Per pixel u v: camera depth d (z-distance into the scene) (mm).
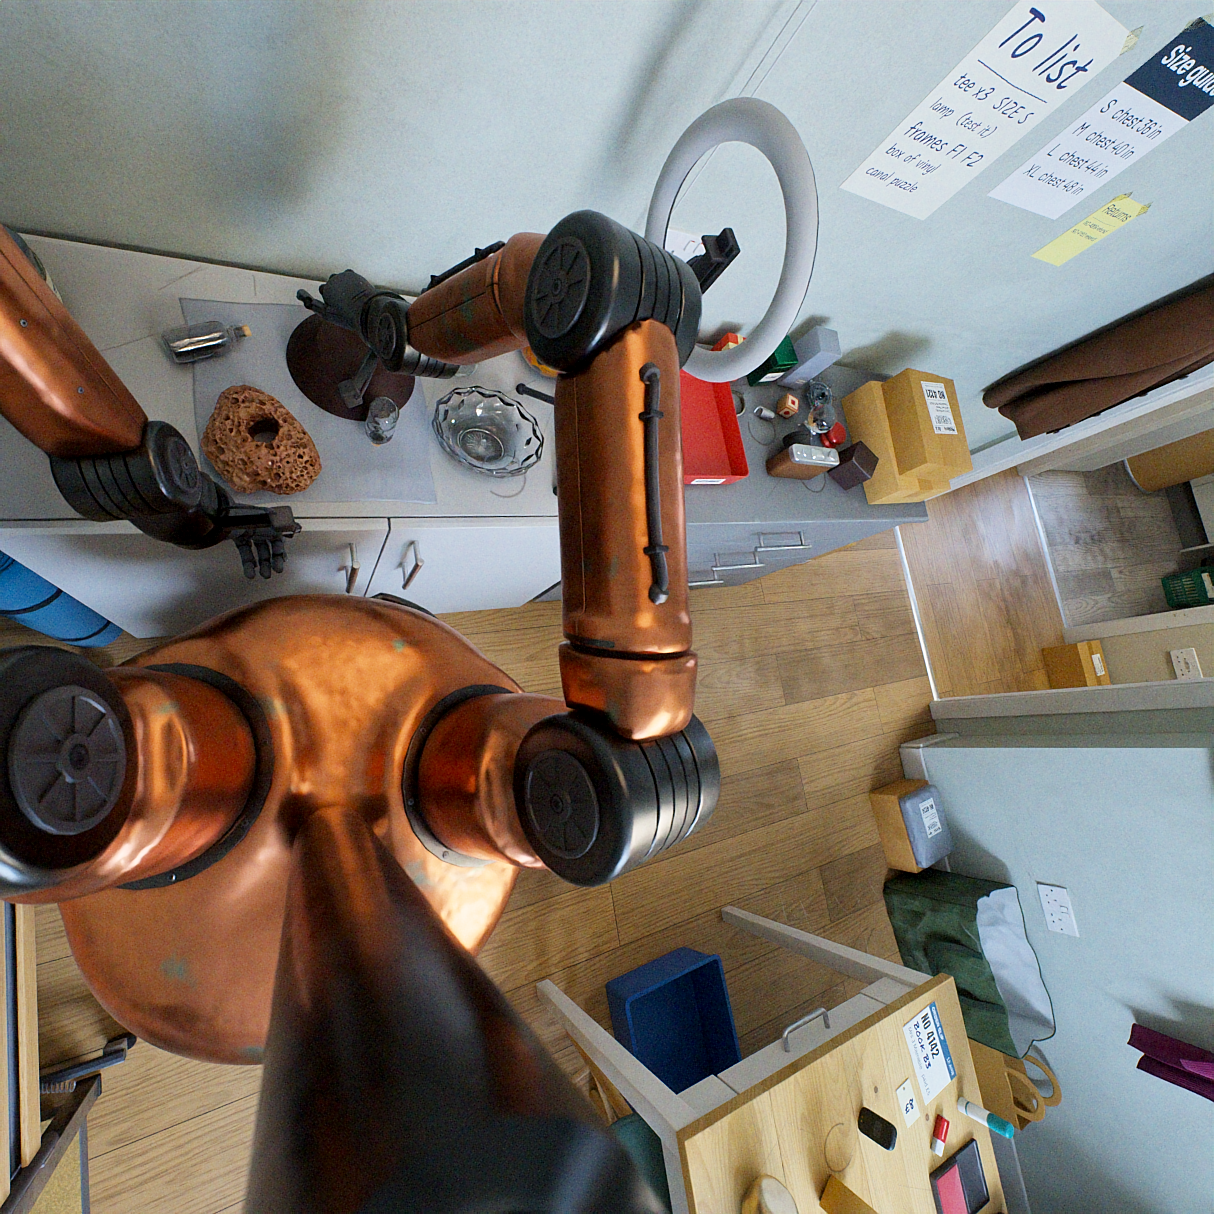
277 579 1023
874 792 2264
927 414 1276
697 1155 935
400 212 820
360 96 663
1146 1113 1770
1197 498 3893
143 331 774
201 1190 1216
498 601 1562
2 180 687
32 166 678
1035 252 1146
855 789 2246
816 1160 1028
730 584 2032
